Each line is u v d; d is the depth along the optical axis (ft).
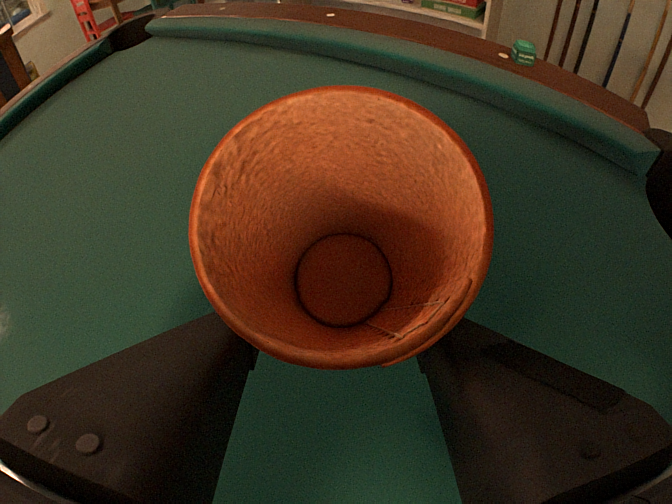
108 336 0.672
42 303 0.729
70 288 0.753
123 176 0.993
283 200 0.380
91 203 0.936
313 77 1.233
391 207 0.406
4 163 1.240
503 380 0.197
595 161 0.900
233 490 0.491
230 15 1.531
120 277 0.764
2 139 1.447
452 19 4.301
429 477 0.489
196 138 1.062
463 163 0.249
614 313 0.615
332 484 0.495
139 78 1.467
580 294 0.654
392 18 1.294
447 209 0.296
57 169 1.089
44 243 0.859
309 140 0.317
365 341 0.284
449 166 0.269
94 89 1.514
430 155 0.285
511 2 4.220
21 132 1.418
